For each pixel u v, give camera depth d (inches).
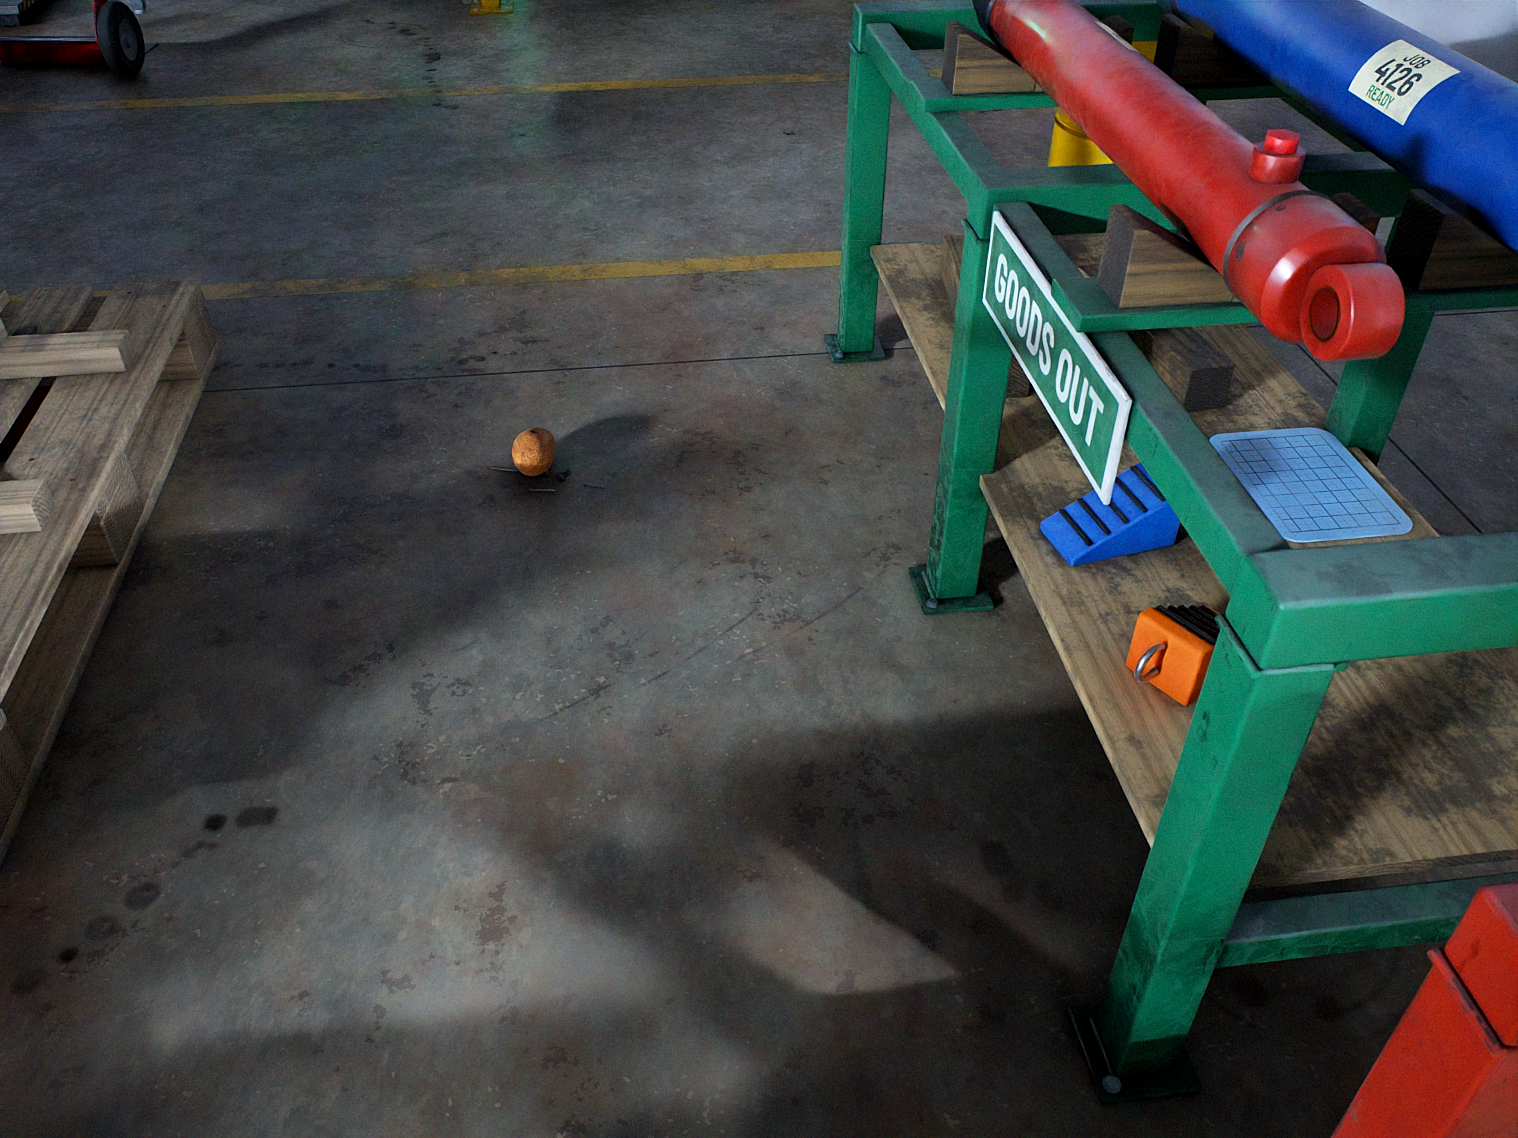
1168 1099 46.05
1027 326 49.57
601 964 50.47
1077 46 54.59
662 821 56.27
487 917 52.22
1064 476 62.84
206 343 87.23
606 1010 48.85
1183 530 59.30
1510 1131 27.20
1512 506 75.57
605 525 73.82
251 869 54.13
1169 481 38.61
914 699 62.44
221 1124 45.21
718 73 141.13
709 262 102.11
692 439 81.21
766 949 51.04
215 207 110.83
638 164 119.20
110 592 67.79
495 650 65.21
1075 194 54.07
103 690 62.79
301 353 90.06
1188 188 44.12
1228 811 36.92
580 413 83.70
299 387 86.28
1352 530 59.14
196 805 56.94
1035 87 62.88
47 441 70.46
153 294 84.90
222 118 129.00
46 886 53.40
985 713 61.68
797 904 52.77
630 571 70.41
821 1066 47.03
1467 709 49.95
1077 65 53.81
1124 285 43.75
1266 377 70.69
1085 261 82.63
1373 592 32.20
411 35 152.49
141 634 66.12
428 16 159.10
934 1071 46.89
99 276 99.86
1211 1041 47.88
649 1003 49.09
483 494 76.28
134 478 76.02
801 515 74.66
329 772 58.53
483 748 59.75
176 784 57.92
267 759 59.16
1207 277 43.97
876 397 85.43
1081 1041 47.54
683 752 59.58
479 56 145.89
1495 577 32.70
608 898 52.99
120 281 99.17
